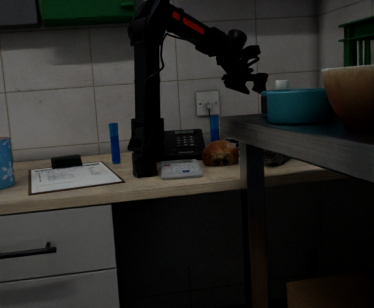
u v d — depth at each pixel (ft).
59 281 2.931
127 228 4.647
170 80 4.729
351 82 1.534
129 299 4.972
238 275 5.128
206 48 3.753
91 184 3.127
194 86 4.775
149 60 3.255
